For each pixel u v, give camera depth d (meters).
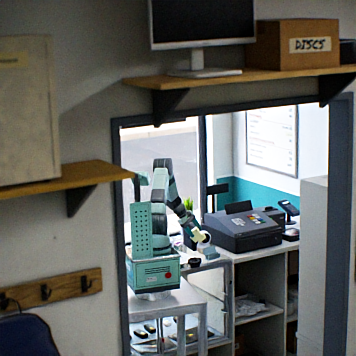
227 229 4.966
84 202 2.581
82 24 2.576
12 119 2.297
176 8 2.565
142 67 2.710
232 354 5.015
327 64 2.779
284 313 5.151
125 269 2.830
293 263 5.073
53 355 2.616
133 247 4.091
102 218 2.758
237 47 2.871
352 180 3.269
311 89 3.070
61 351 2.791
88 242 2.752
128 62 2.681
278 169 6.097
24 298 2.661
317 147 5.659
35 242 2.659
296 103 3.034
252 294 5.442
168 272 4.169
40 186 2.346
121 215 2.777
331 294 3.439
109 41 2.633
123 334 2.883
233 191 6.709
